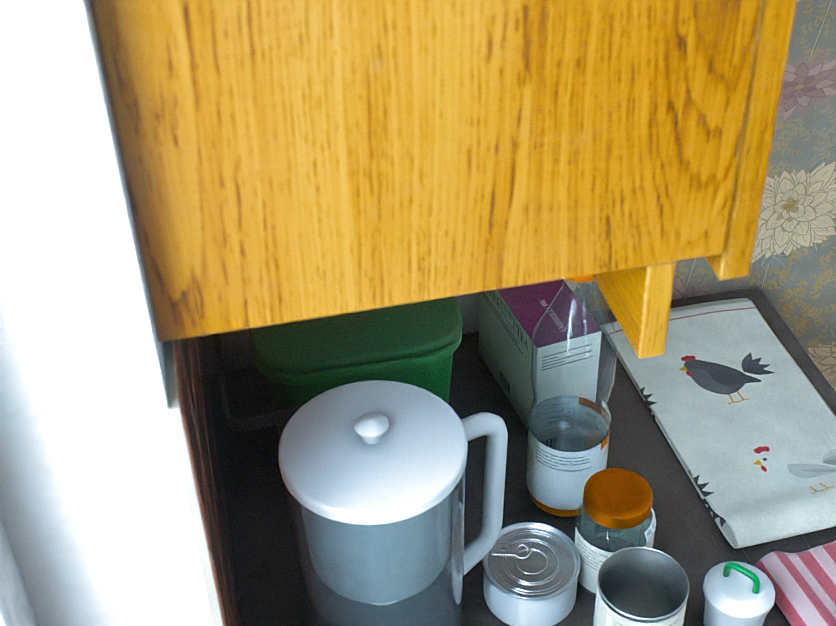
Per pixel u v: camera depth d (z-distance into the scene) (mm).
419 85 605
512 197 659
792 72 1285
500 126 630
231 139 600
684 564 1129
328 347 1071
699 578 1116
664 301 729
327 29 577
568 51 613
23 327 603
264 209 629
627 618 954
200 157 602
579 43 611
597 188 668
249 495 1208
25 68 524
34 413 637
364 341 1076
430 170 637
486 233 670
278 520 1181
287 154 612
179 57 569
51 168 555
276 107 595
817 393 1301
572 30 606
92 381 633
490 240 673
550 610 1061
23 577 707
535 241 680
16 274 584
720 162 676
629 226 689
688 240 705
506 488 1208
